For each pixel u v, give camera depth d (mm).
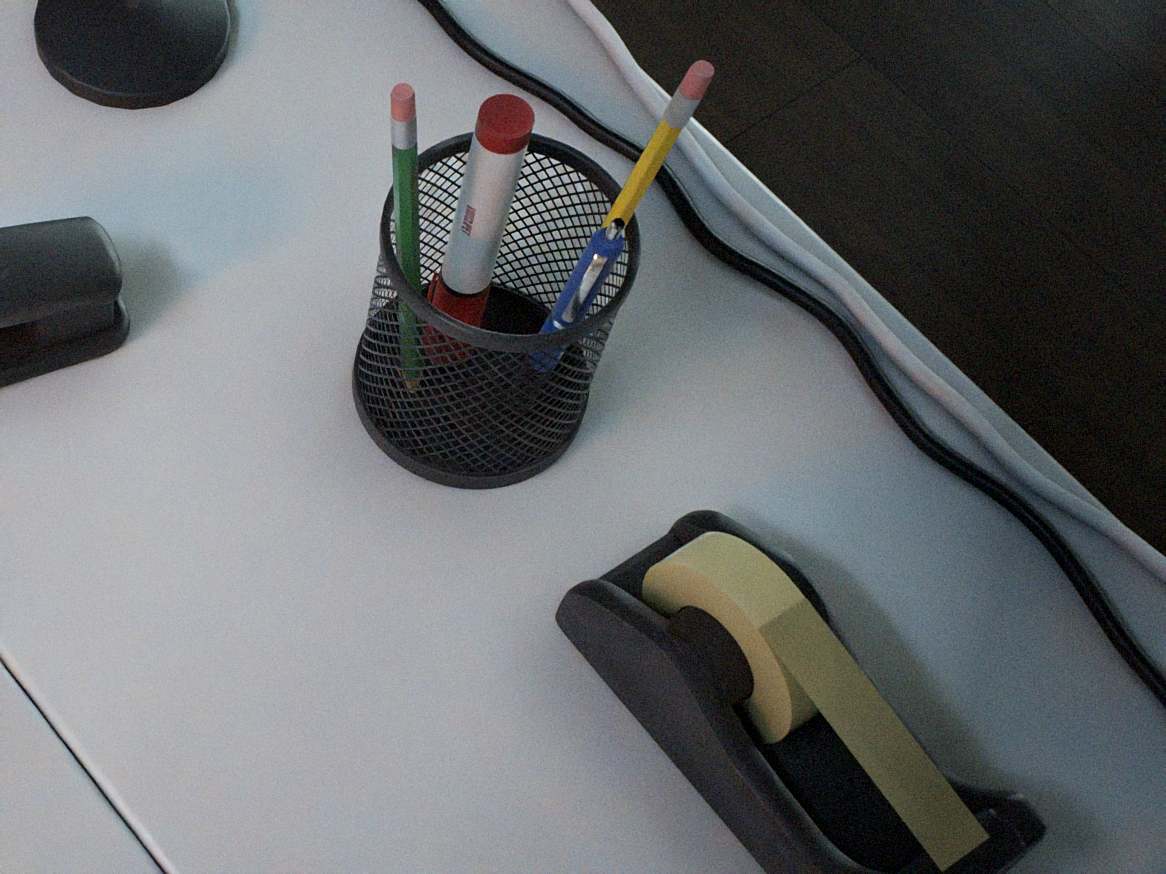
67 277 765
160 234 830
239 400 796
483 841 718
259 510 775
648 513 776
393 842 717
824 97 2012
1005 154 1984
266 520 773
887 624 757
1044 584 765
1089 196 1963
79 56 857
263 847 716
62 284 764
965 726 739
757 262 819
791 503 779
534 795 725
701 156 842
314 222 833
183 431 789
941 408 798
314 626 753
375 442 786
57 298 764
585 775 729
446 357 790
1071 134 1995
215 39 863
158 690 742
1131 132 1997
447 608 757
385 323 809
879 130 1995
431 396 738
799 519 776
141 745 732
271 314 813
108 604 756
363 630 753
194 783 726
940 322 1897
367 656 748
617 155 850
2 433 788
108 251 776
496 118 684
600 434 791
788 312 817
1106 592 763
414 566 765
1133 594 763
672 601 715
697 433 792
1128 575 767
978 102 2011
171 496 777
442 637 752
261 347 807
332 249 828
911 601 761
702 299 819
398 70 868
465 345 785
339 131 854
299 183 842
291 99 861
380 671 746
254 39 875
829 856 682
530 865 714
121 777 727
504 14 883
